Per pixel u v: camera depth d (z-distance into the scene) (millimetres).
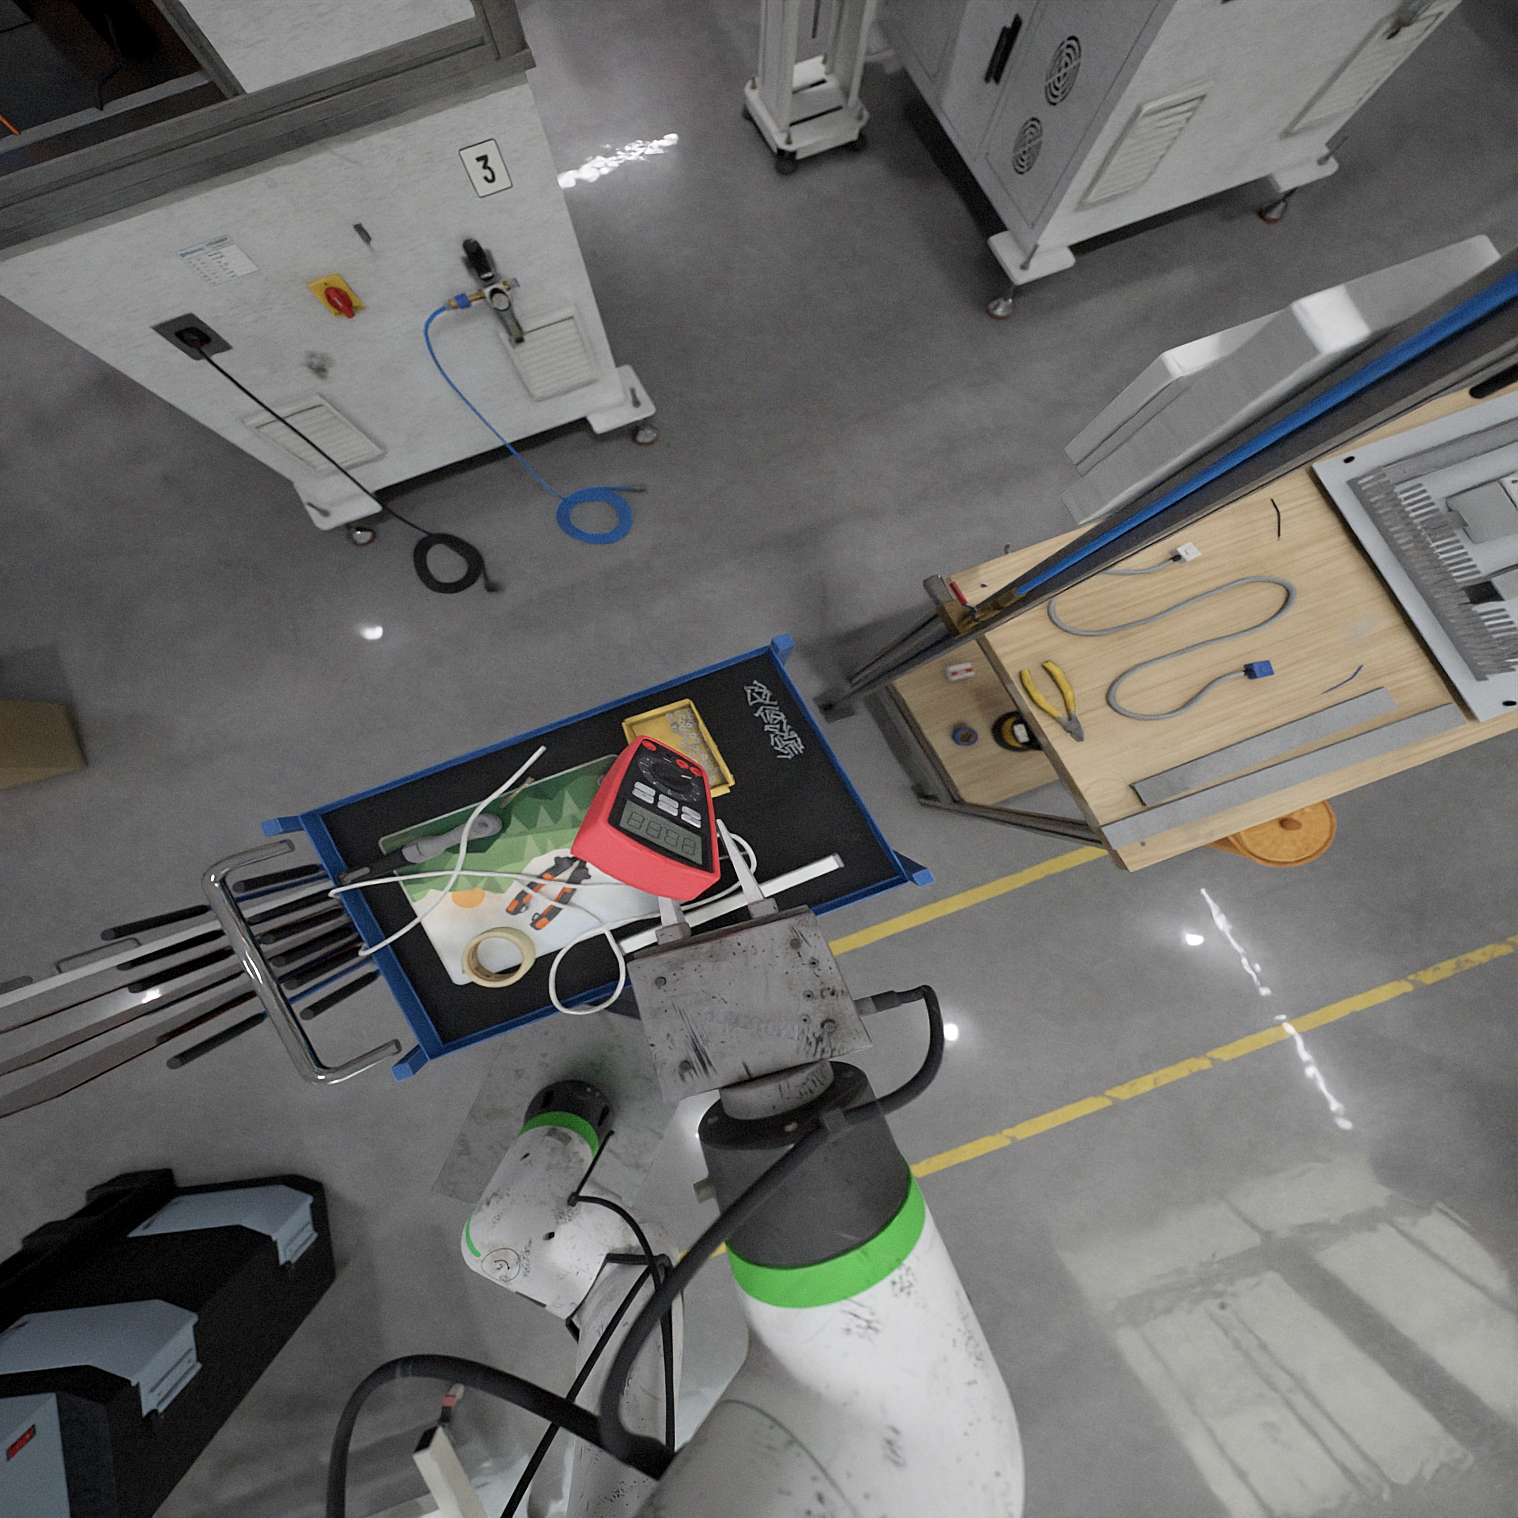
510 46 706
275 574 1536
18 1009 1476
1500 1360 1426
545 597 1532
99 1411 950
